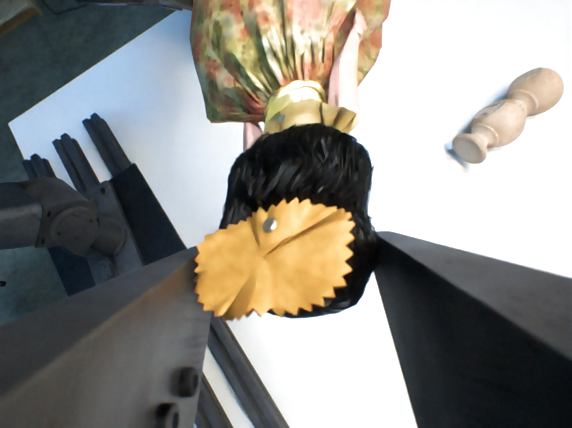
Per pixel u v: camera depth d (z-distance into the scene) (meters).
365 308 0.449
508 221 0.454
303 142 0.087
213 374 0.453
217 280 0.074
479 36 0.544
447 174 0.486
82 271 0.487
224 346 0.434
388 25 0.576
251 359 0.452
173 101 0.597
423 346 0.061
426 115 0.517
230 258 0.075
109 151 0.555
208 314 0.091
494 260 0.057
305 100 0.116
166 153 0.568
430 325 0.057
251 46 0.128
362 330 0.442
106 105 0.617
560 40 0.521
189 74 0.610
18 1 1.874
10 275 1.474
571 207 0.448
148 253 0.480
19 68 1.841
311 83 0.122
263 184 0.086
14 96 1.785
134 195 0.511
